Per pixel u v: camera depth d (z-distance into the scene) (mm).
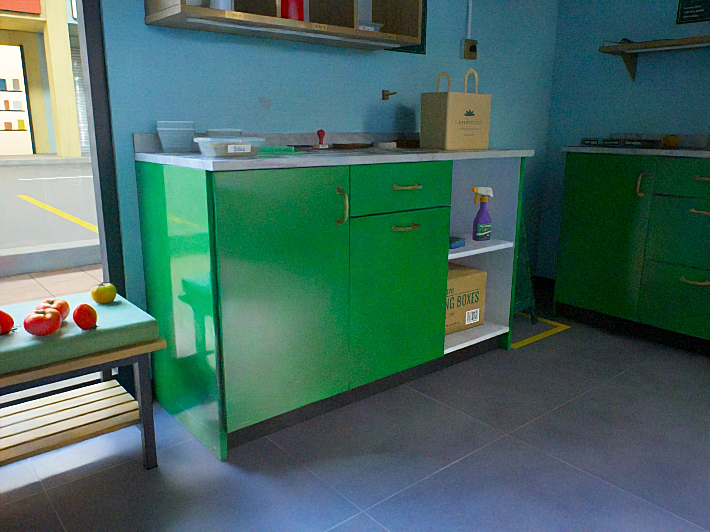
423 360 2146
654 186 2478
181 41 1889
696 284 2407
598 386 2188
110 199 1859
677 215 2424
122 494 1530
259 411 1709
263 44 2076
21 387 1388
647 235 2531
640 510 1481
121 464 1665
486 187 2411
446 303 2361
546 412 1986
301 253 1699
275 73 2129
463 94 2241
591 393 2130
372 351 1965
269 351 1691
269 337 1682
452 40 2679
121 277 1929
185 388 1810
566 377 2265
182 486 1566
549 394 2120
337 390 1895
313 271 1740
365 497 1525
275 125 2170
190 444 1772
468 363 2392
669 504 1506
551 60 3196
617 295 2675
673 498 1530
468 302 2443
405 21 2209
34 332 1402
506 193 2413
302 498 1519
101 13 1736
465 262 2638
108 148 1826
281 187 1612
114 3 1741
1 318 1414
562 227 2839
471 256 2606
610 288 2696
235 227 1544
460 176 2587
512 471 1645
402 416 1952
